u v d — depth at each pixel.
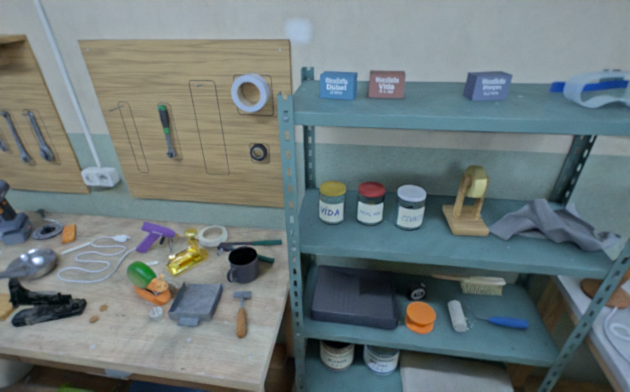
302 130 1.184
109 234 1.421
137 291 1.117
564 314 1.432
